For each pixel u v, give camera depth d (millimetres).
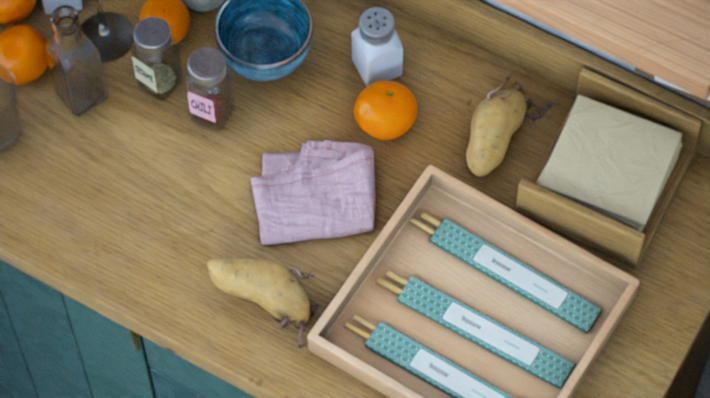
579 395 2211
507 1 1944
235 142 2364
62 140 2367
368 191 2304
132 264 2291
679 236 2302
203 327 2253
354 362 2197
